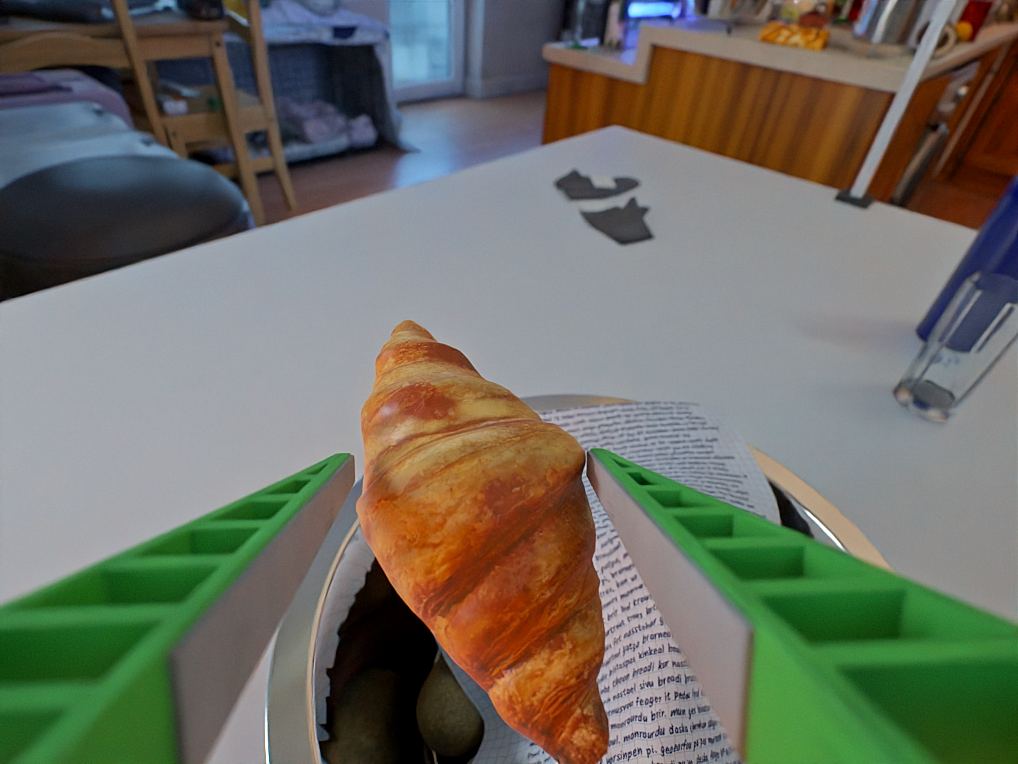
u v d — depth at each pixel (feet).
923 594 0.231
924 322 2.172
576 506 0.470
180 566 0.258
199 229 2.760
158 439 1.481
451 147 11.043
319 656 0.746
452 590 0.414
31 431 1.468
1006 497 1.560
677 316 2.185
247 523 0.313
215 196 2.912
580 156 3.688
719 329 2.135
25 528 1.246
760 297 2.361
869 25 3.947
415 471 0.439
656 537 0.314
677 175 3.539
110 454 1.429
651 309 2.212
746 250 2.724
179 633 0.202
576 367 1.874
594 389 1.790
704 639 0.249
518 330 2.021
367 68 9.987
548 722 0.393
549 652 0.408
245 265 2.230
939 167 10.717
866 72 3.800
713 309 2.250
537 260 2.465
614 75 5.038
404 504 0.430
